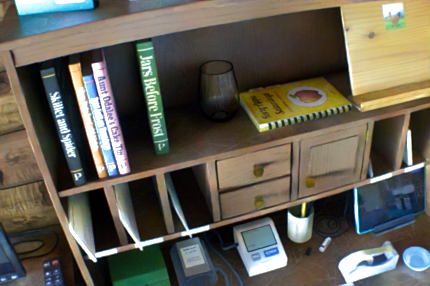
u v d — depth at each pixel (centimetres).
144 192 108.4
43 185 109.5
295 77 110.2
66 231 87.4
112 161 83.6
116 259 113.8
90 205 105.8
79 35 67.8
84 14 69.2
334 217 133.6
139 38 71.1
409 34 100.8
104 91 75.3
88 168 87.6
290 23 101.8
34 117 75.5
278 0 74.3
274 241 120.5
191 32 96.3
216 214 97.3
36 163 104.2
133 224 96.2
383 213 125.1
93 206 105.4
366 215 123.7
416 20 100.6
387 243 115.8
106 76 74.1
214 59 101.4
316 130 92.4
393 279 112.4
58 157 91.6
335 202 138.9
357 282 113.1
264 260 117.4
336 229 129.5
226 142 91.3
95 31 68.3
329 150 96.5
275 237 121.3
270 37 102.3
